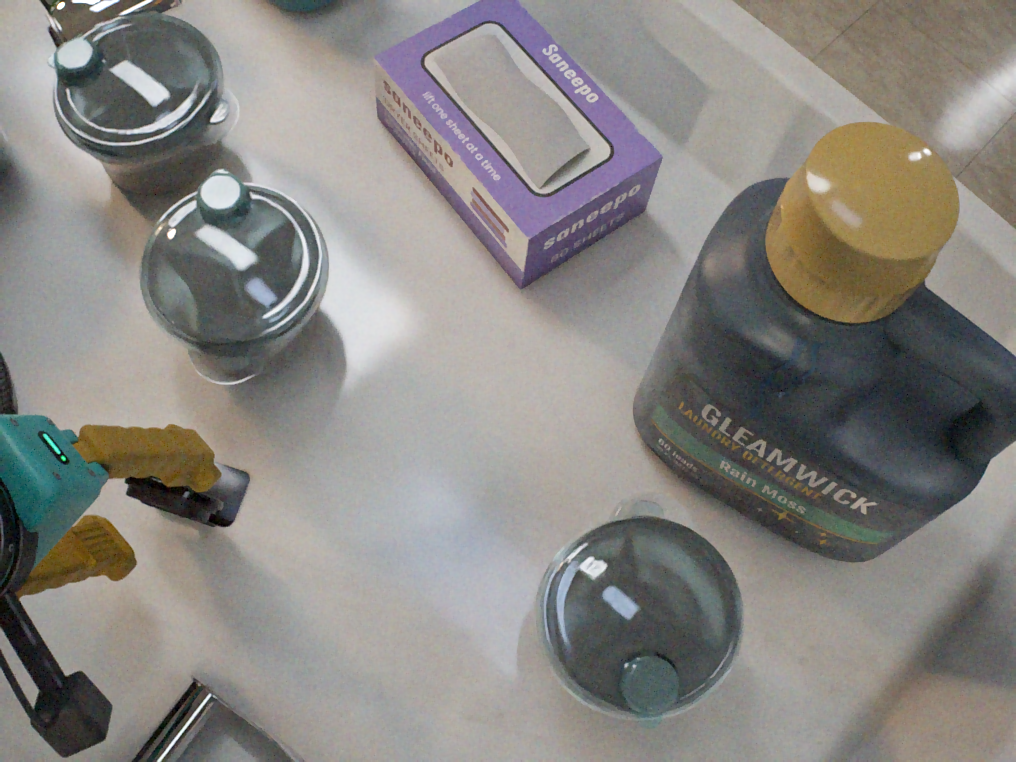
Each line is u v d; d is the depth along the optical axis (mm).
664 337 622
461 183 730
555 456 715
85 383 710
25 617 448
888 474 570
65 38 742
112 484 687
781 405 559
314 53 814
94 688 449
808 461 586
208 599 667
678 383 616
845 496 598
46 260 739
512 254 728
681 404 628
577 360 740
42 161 767
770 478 630
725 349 547
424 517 695
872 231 455
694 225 782
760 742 658
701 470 677
